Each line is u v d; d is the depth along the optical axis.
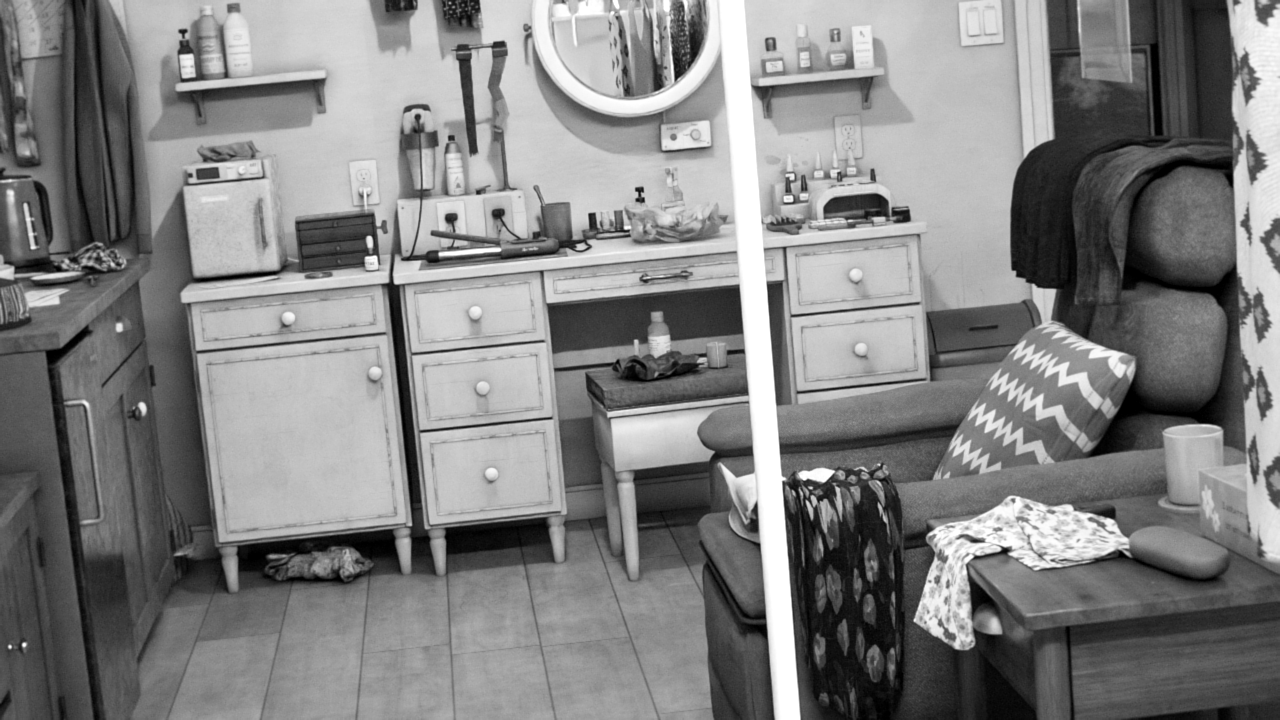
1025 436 3.254
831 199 5.611
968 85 5.798
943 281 5.869
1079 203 3.360
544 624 4.858
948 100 5.799
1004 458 3.270
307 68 5.623
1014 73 5.805
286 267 5.586
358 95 5.646
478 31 5.652
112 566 4.221
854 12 5.740
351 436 5.314
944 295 5.875
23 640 3.502
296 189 5.665
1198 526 2.824
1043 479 3.069
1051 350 3.365
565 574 5.284
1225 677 2.566
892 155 5.805
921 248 5.850
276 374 5.274
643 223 5.369
